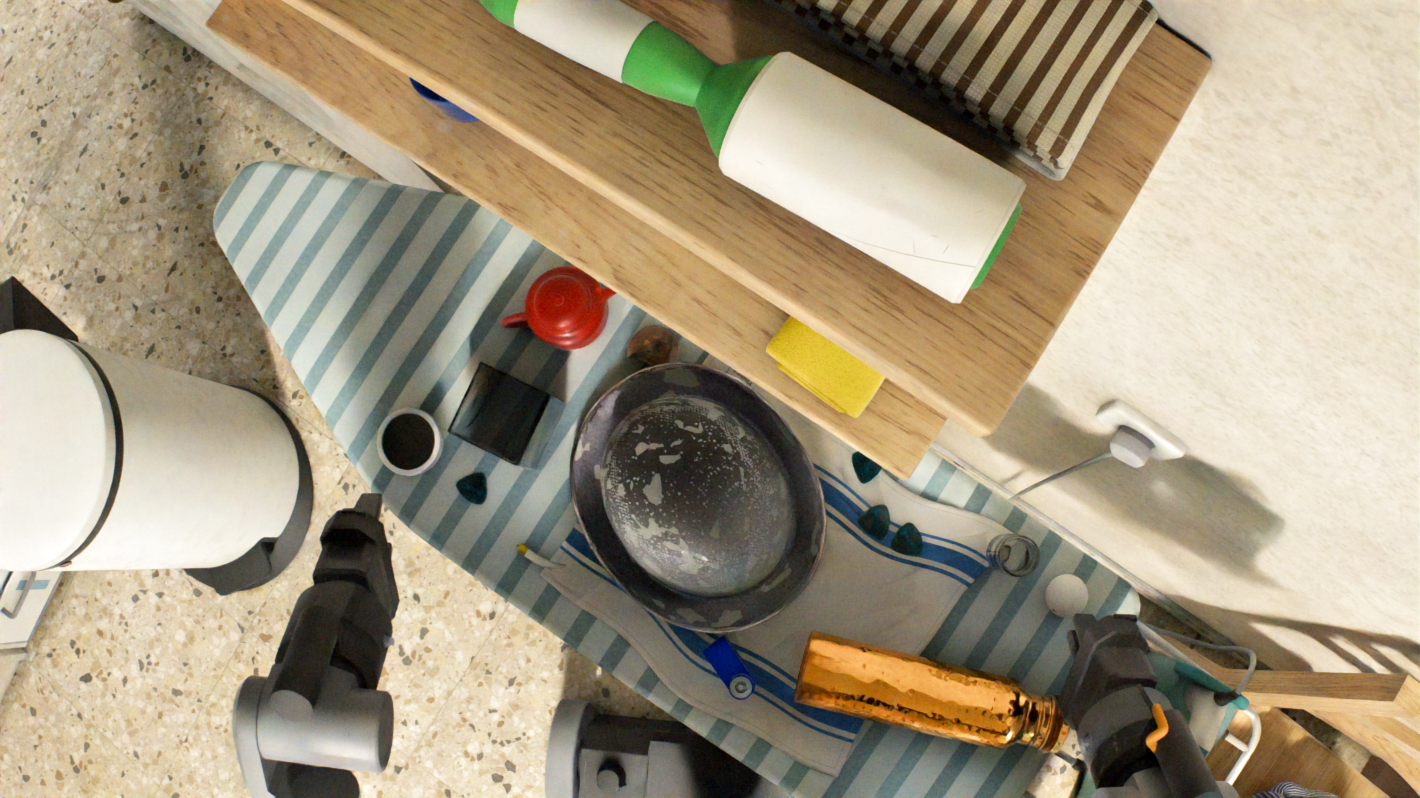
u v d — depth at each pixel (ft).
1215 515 3.840
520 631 6.733
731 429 3.561
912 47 1.385
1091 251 1.445
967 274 1.311
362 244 4.029
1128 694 3.039
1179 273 2.232
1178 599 6.058
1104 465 4.272
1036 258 1.449
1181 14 1.428
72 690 6.901
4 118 7.401
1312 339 2.069
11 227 7.291
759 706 3.764
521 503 3.892
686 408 3.568
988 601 3.749
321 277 4.028
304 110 6.342
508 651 6.725
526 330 3.952
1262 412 2.622
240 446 6.097
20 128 7.375
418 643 6.768
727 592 3.620
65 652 6.931
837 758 3.725
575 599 3.839
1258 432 2.770
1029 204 1.457
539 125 1.514
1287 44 1.322
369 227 4.034
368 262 4.020
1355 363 2.023
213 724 6.807
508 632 6.737
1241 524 3.711
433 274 3.997
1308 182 1.588
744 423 3.701
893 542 3.768
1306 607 4.168
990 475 6.296
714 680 3.783
